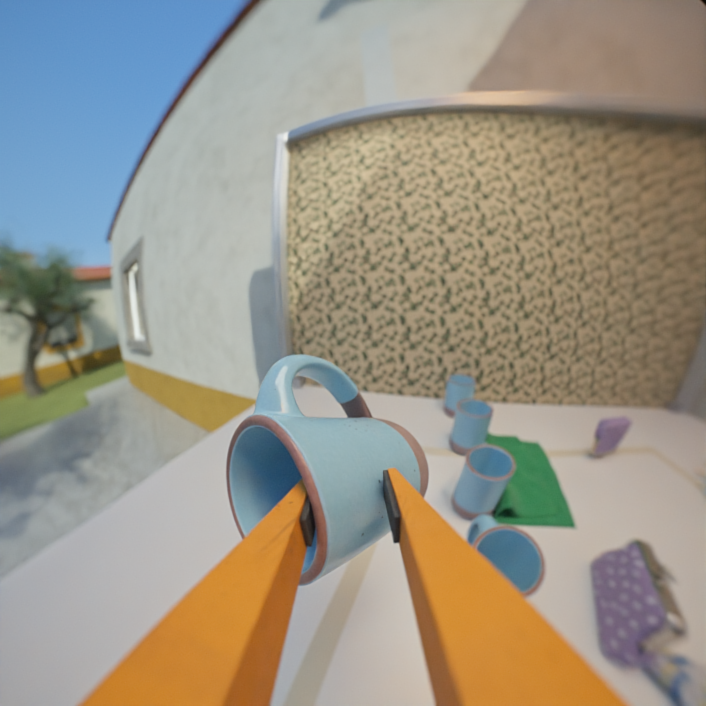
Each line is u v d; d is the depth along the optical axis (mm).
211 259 1244
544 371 536
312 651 106
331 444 84
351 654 104
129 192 1598
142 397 2477
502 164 395
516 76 356
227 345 1381
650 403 366
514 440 422
